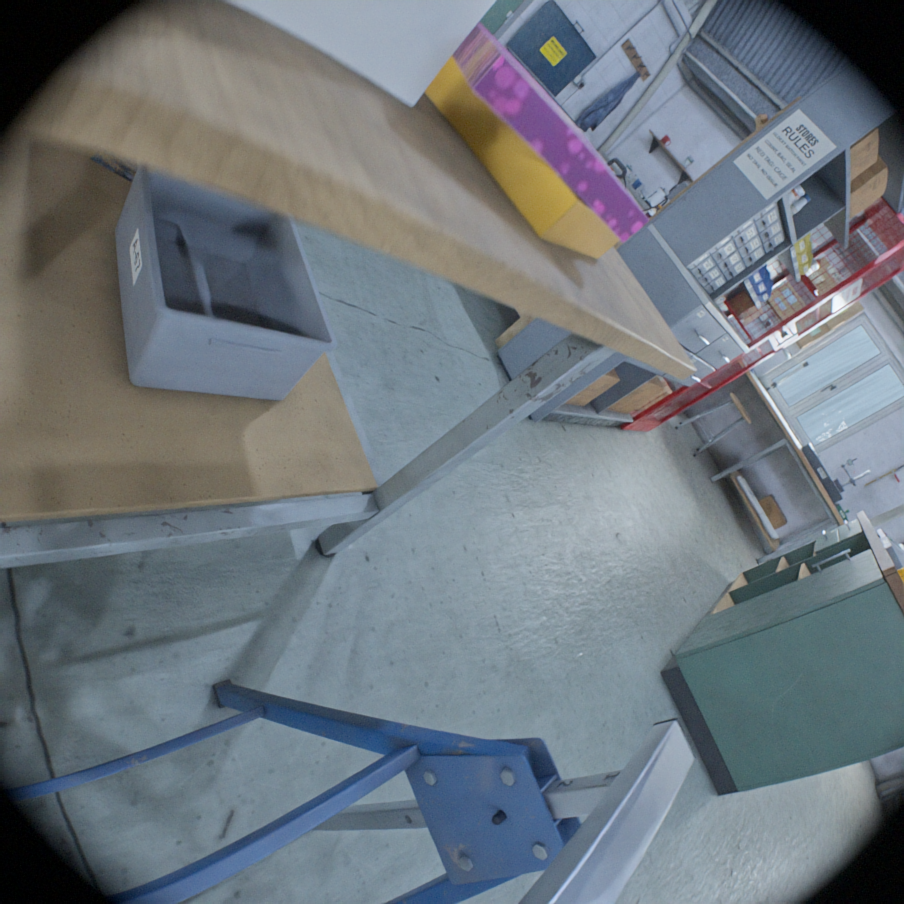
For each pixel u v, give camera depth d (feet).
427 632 4.014
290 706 2.193
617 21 12.898
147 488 2.187
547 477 6.952
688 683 6.094
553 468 7.237
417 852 2.966
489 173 1.340
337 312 5.445
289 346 2.602
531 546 5.752
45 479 1.879
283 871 2.401
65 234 2.489
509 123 1.125
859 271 7.502
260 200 0.622
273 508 2.687
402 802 1.799
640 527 8.447
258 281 3.302
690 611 8.149
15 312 2.089
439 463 2.897
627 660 5.945
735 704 5.720
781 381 14.598
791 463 14.658
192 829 2.231
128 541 2.064
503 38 12.357
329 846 2.639
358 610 3.664
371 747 1.801
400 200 0.762
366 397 5.032
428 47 1.031
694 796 5.448
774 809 6.762
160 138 0.490
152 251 2.138
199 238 3.099
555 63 13.444
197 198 2.843
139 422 2.315
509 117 1.113
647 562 7.894
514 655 4.594
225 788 2.450
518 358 7.592
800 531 14.513
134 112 0.451
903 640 4.591
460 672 4.036
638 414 10.100
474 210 1.025
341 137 0.736
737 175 5.523
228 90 0.568
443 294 7.692
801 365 14.147
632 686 5.727
